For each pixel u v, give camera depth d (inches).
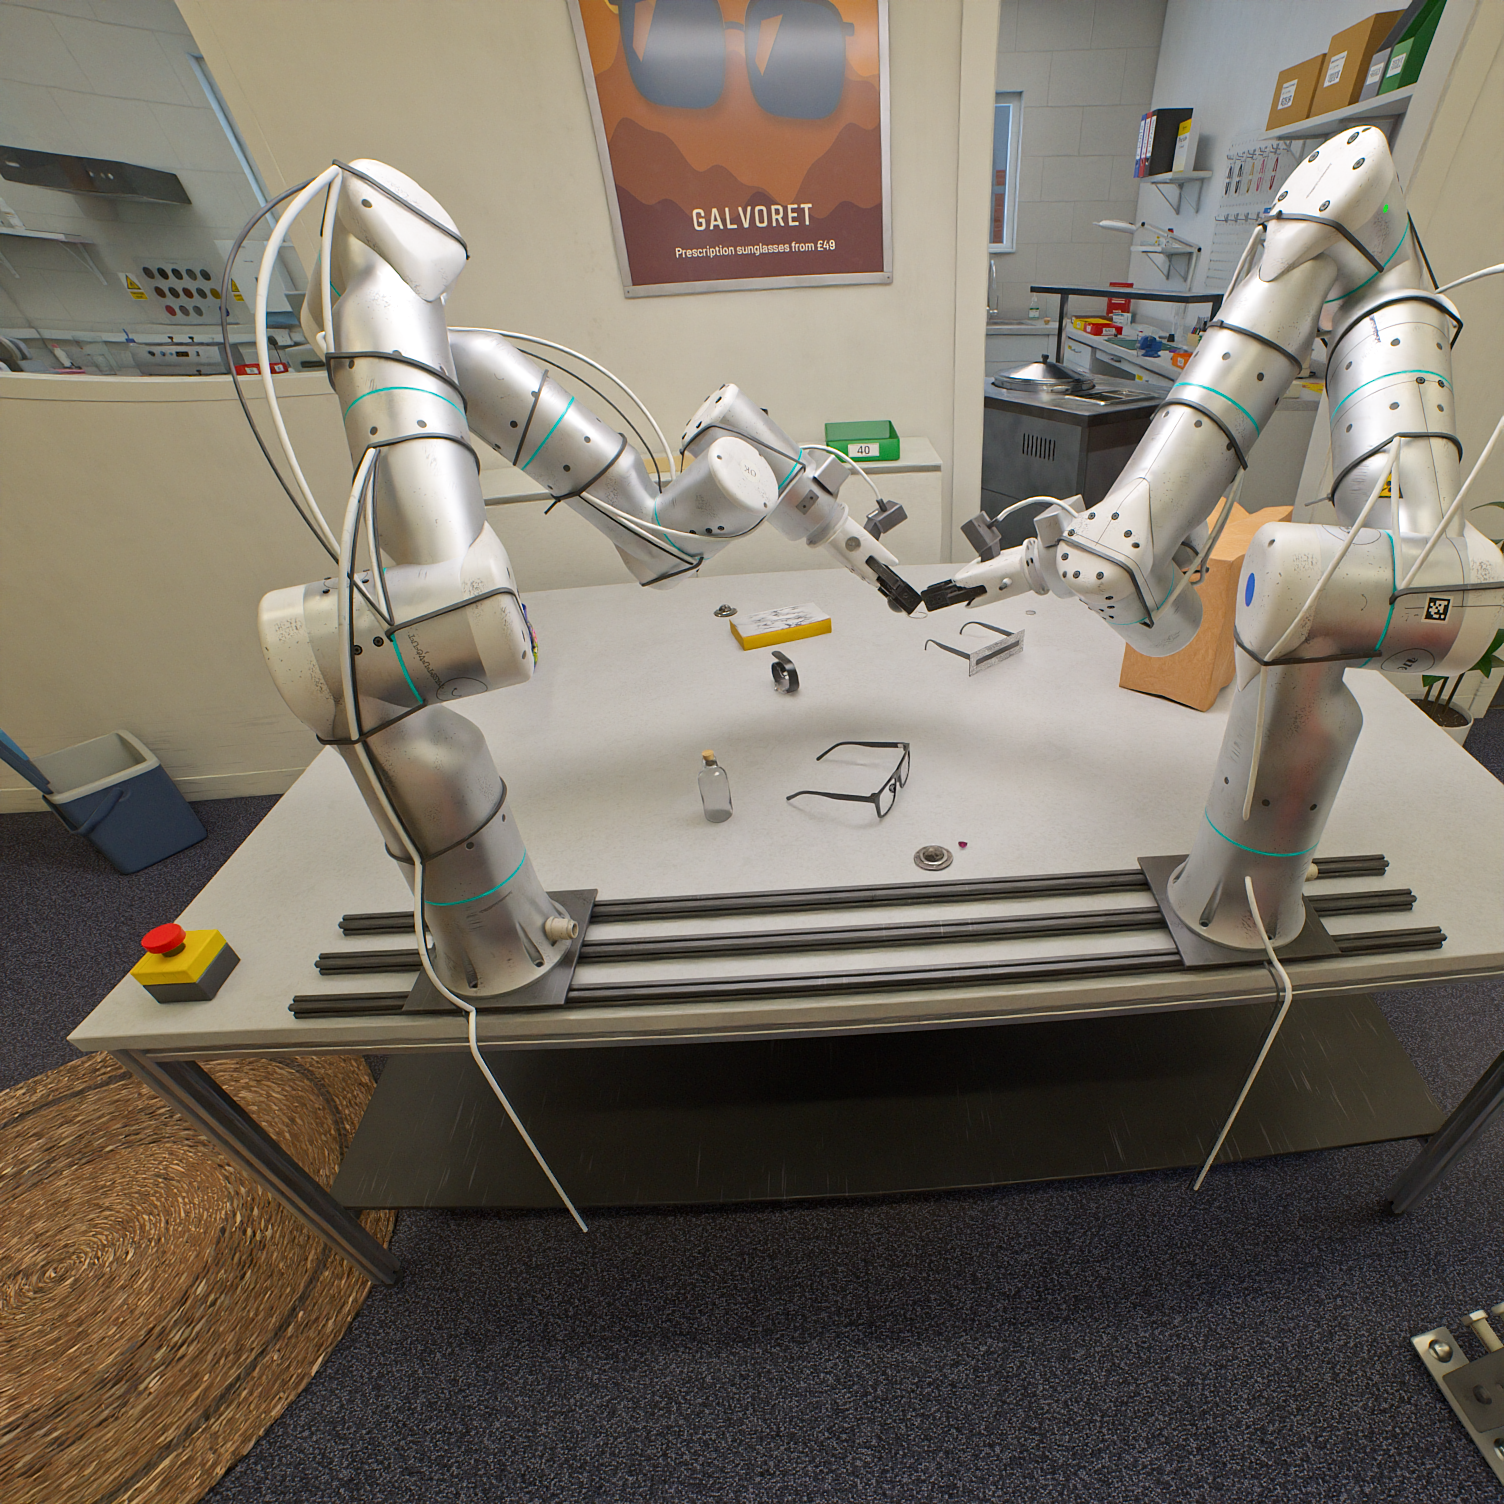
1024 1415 45.70
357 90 59.58
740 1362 48.54
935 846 39.97
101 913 82.82
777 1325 50.34
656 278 68.42
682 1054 56.21
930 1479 43.24
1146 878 37.37
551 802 45.12
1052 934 35.88
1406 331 26.08
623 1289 52.17
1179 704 51.72
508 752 49.53
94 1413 46.22
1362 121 104.57
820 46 59.35
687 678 56.14
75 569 80.46
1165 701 52.04
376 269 25.56
